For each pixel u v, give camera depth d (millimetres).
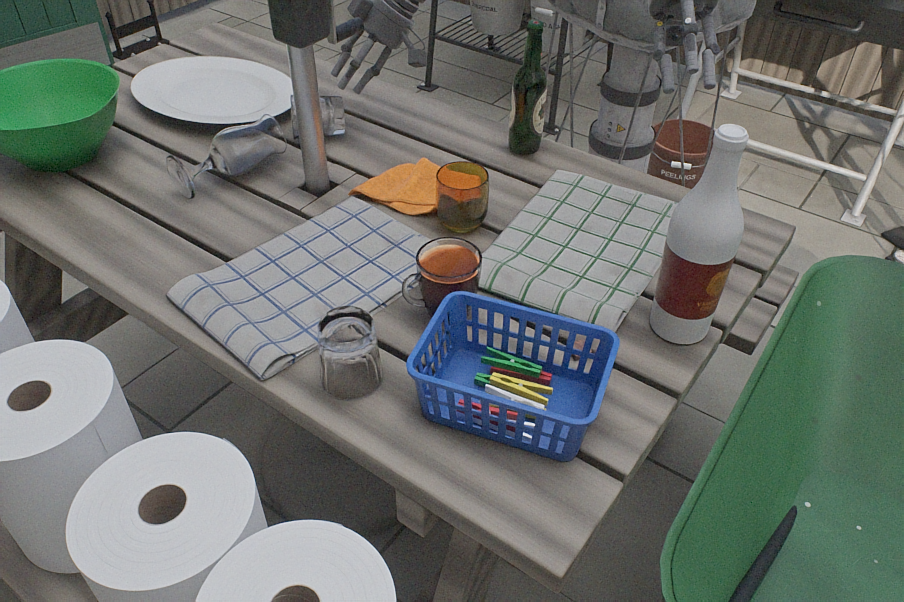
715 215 834
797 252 2284
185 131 1360
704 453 1729
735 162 805
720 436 1048
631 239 1111
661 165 2423
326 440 880
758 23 2896
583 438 848
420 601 1045
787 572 1155
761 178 2590
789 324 1227
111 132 1357
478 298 897
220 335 951
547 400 858
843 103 2867
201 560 775
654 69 1569
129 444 1001
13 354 994
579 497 790
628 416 871
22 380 960
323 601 743
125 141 1333
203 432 1770
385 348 969
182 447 882
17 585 1023
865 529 1210
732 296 1028
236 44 1642
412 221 1156
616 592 1480
